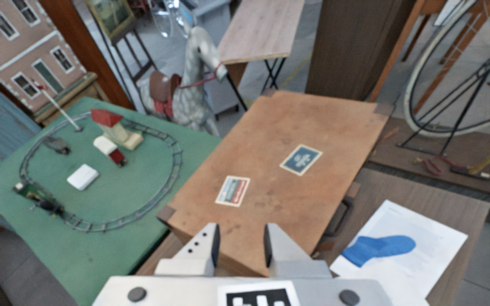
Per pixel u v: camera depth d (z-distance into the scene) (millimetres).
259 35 965
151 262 519
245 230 315
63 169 824
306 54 2153
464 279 1008
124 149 795
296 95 429
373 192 474
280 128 396
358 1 1073
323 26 1228
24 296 1546
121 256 573
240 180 360
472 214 408
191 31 710
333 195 309
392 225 431
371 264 407
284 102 428
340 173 323
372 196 470
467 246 386
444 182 1050
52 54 1452
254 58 904
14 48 1310
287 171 347
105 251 593
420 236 410
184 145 727
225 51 967
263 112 428
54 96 1573
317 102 406
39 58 1415
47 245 654
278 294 52
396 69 1763
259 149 384
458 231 400
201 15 1269
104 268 567
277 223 308
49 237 668
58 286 1519
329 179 322
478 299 963
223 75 782
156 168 705
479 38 1713
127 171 732
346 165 327
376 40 1148
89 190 730
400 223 430
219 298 51
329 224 462
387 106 361
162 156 727
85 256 601
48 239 665
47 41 1405
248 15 1088
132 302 51
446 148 1113
